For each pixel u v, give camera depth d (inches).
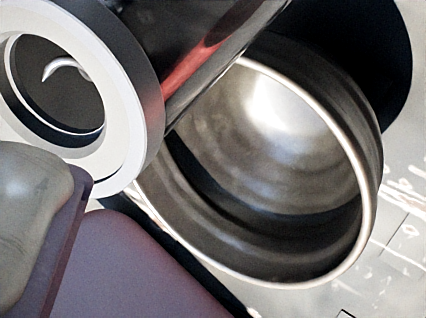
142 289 21.82
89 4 7.95
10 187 3.26
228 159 18.38
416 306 20.24
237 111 18.31
